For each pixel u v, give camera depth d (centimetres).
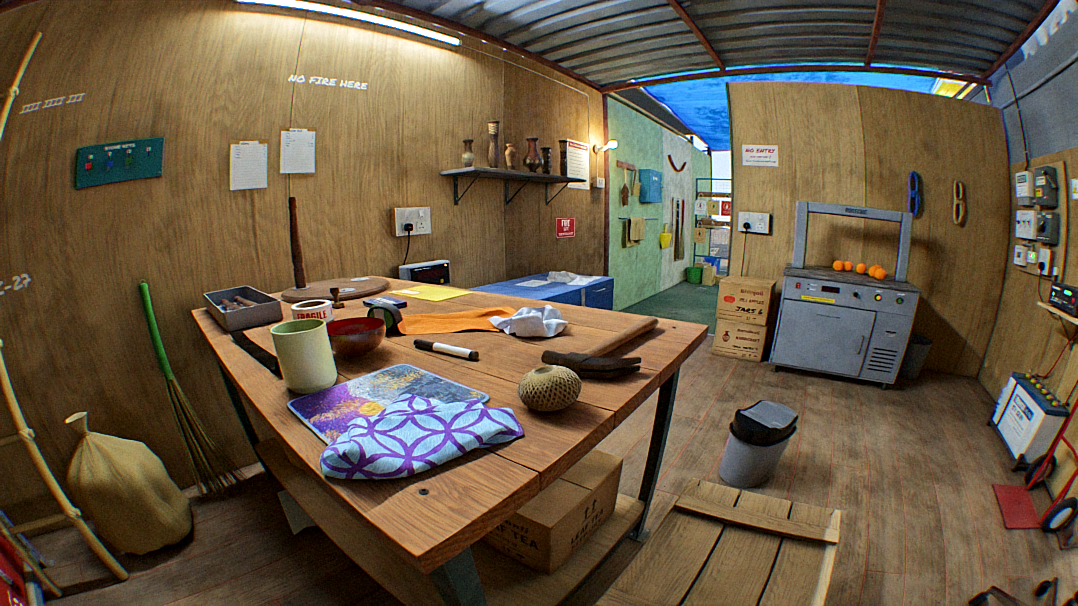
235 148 102.4
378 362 61.4
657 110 457.8
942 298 174.7
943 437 113.9
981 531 51.1
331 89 124.3
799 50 169.3
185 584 53.2
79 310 66.1
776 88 206.6
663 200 424.3
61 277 58.9
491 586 67.1
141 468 66.7
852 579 61.2
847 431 140.6
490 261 221.8
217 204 103.3
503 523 73.3
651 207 397.8
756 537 60.9
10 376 39.4
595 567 74.6
